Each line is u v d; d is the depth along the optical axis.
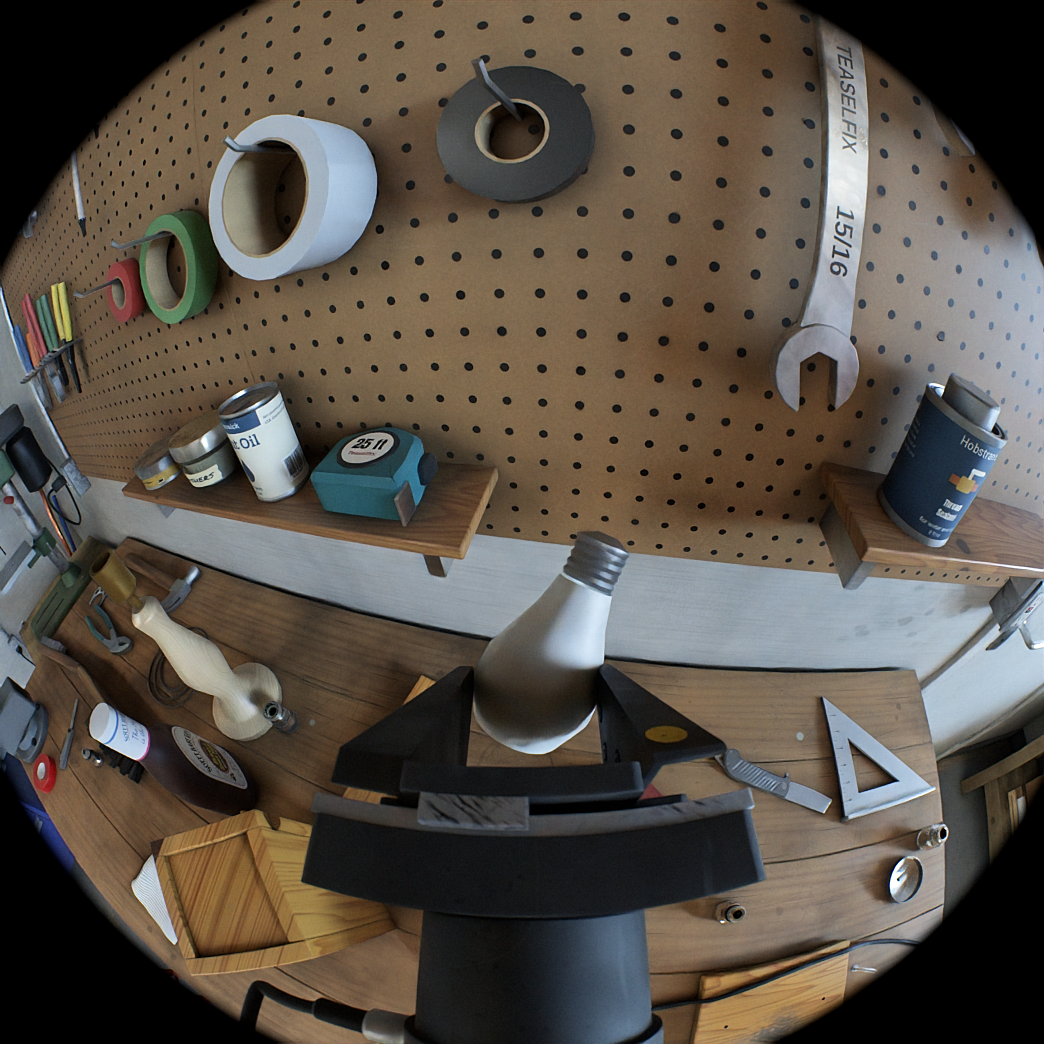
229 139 0.102
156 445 0.348
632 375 0.241
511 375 0.259
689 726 0.092
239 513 0.289
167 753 0.251
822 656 0.446
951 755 0.820
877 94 0.068
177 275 0.228
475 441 0.302
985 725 0.613
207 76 0.099
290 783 0.378
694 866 0.055
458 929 0.052
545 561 0.418
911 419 0.196
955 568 0.167
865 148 0.087
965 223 0.092
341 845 0.060
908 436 0.178
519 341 0.241
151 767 0.232
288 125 0.115
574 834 0.065
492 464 0.314
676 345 0.220
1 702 0.225
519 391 0.266
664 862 0.057
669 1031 0.144
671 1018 0.158
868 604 0.360
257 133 0.116
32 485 0.525
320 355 0.272
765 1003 0.137
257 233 0.178
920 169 0.088
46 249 0.180
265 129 0.115
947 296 0.131
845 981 0.117
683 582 0.397
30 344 0.287
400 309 0.238
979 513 0.191
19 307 0.245
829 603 0.373
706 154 0.138
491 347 0.247
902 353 0.171
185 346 0.282
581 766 0.074
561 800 0.070
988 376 0.146
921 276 0.133
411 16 0.094
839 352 0.161
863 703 0.403
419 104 0.140
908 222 0.116
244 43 0.086
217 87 0.110
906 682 0.406
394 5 0.086
